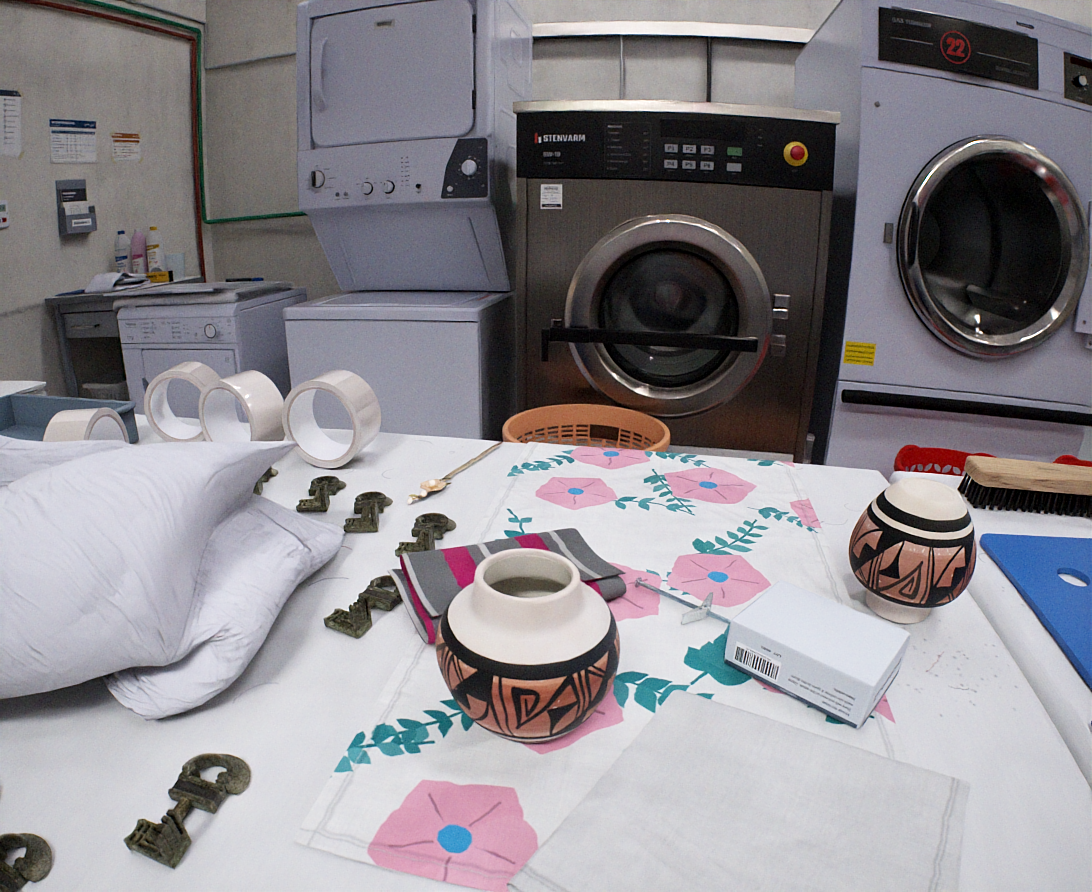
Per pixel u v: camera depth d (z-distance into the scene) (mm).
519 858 236
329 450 665
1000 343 1653
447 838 245
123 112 2601
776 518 538
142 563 279
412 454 688
